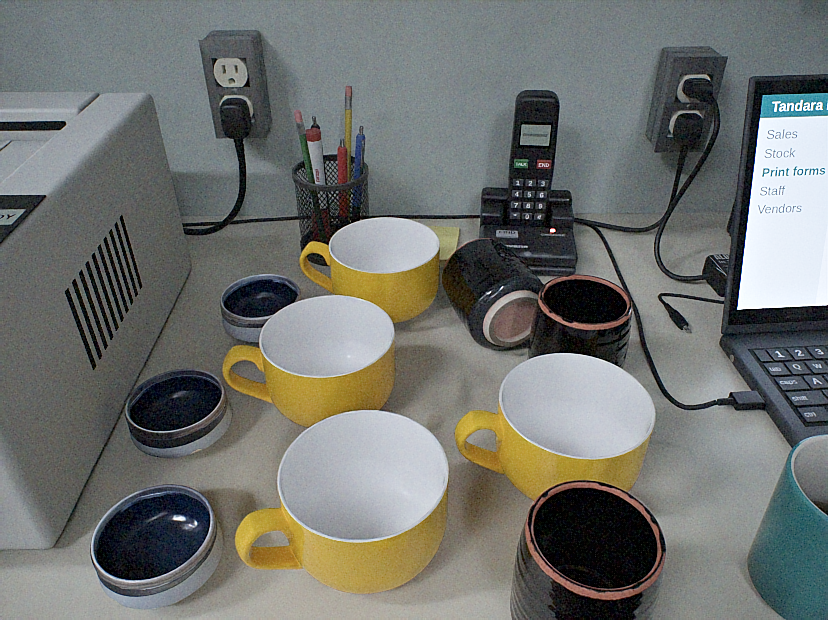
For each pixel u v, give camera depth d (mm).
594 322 595
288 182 833
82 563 456
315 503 478
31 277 428
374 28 730
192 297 710
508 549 463
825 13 724
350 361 607
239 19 725
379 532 466
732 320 623
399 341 648
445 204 852
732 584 440
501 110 783
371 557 392
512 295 588
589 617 347
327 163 819
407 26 729
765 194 589
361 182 718
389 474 495
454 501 495
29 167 491
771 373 583
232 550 463
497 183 835
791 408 550
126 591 403
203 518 459
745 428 553
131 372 577
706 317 677
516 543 466
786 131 574
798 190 590
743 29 733
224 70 715
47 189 462
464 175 829
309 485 476
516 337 620
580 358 516
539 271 731
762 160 580
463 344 644
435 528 413
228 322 624
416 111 783
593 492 397
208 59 703
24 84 763
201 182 833
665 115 739
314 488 480
